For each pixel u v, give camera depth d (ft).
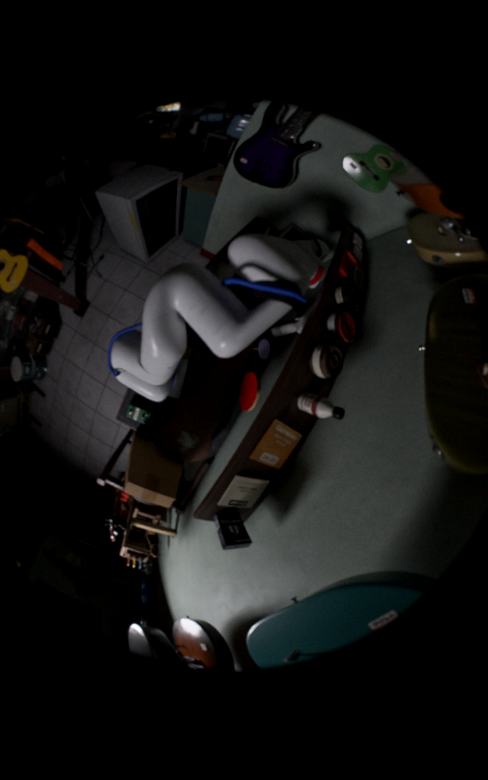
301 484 1.104
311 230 1.984
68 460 3.804
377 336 1.048
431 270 0.432
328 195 1.041
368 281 1.299
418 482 0.362
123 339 0.906
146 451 1.957
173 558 1.754
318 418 1.331
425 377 0.353
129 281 3.853
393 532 0.311
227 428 2.688
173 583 1.229
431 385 0.316
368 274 1.316
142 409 2.136
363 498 0.624
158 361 0.833
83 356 3.755
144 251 3.216
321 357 1.057
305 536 0.760
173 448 2.118
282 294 0.594
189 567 1.338
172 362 0.891
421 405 0.538
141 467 1.592
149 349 0.765
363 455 0.796
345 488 0.776
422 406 0.529
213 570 1.064
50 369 3.300
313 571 0.493
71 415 3.793
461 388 0.168
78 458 3.971
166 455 2.173
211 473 2.489
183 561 1.522
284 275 0.576
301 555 0.659
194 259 4.340
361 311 1.315
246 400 2.029
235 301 0.674
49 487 3.334
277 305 0.618
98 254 3.189
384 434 0.725
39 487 3.034
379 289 1.116
